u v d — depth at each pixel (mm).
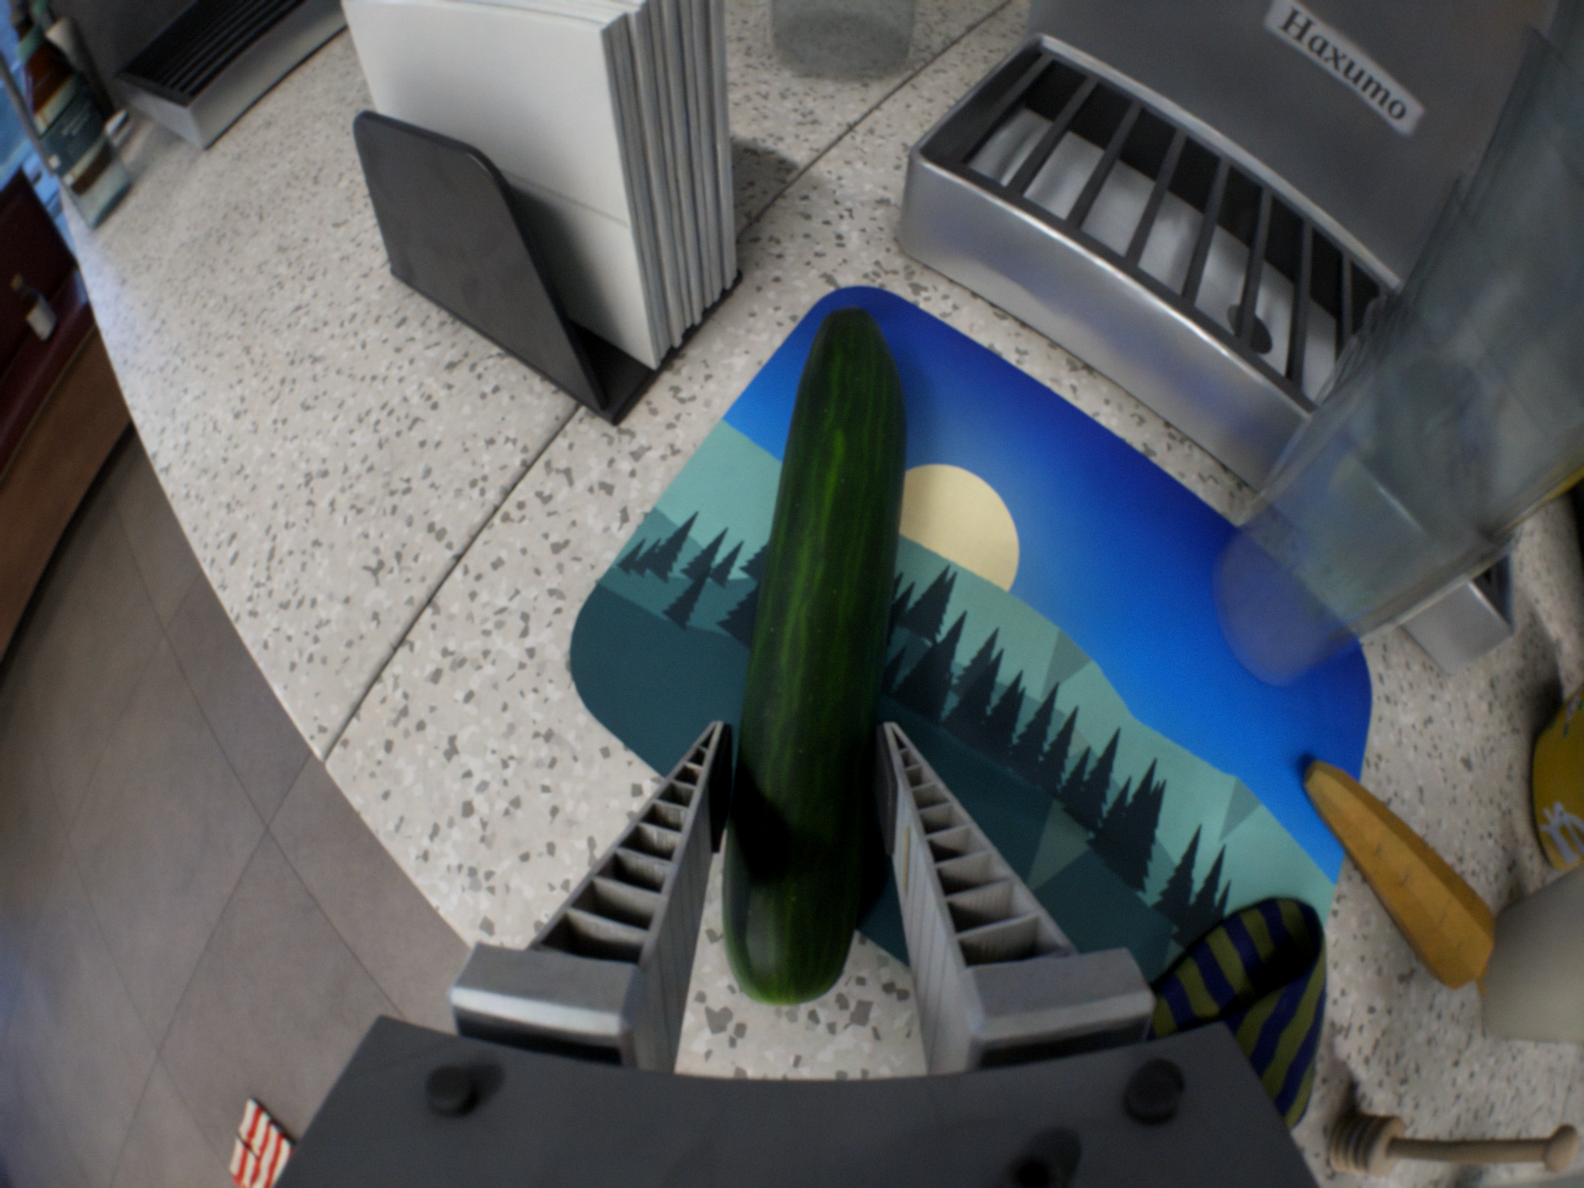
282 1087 833
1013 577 225
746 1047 172
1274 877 186
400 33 174
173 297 291
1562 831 159
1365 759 201
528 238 187
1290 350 225
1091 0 272
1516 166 154
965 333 266
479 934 180
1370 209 241
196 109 332
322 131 346
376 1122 51
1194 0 235
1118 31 276
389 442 243
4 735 989
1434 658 213
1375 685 213
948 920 98
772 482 236
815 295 271
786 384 251
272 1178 742
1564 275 160
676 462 240
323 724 200
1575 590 236
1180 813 195
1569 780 157
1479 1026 153
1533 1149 62
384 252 287
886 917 185
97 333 1091
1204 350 216
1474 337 230
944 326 265
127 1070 760
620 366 248
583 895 104
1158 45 267
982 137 257
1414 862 162
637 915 106
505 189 174
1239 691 211
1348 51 195
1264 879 186
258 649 209
